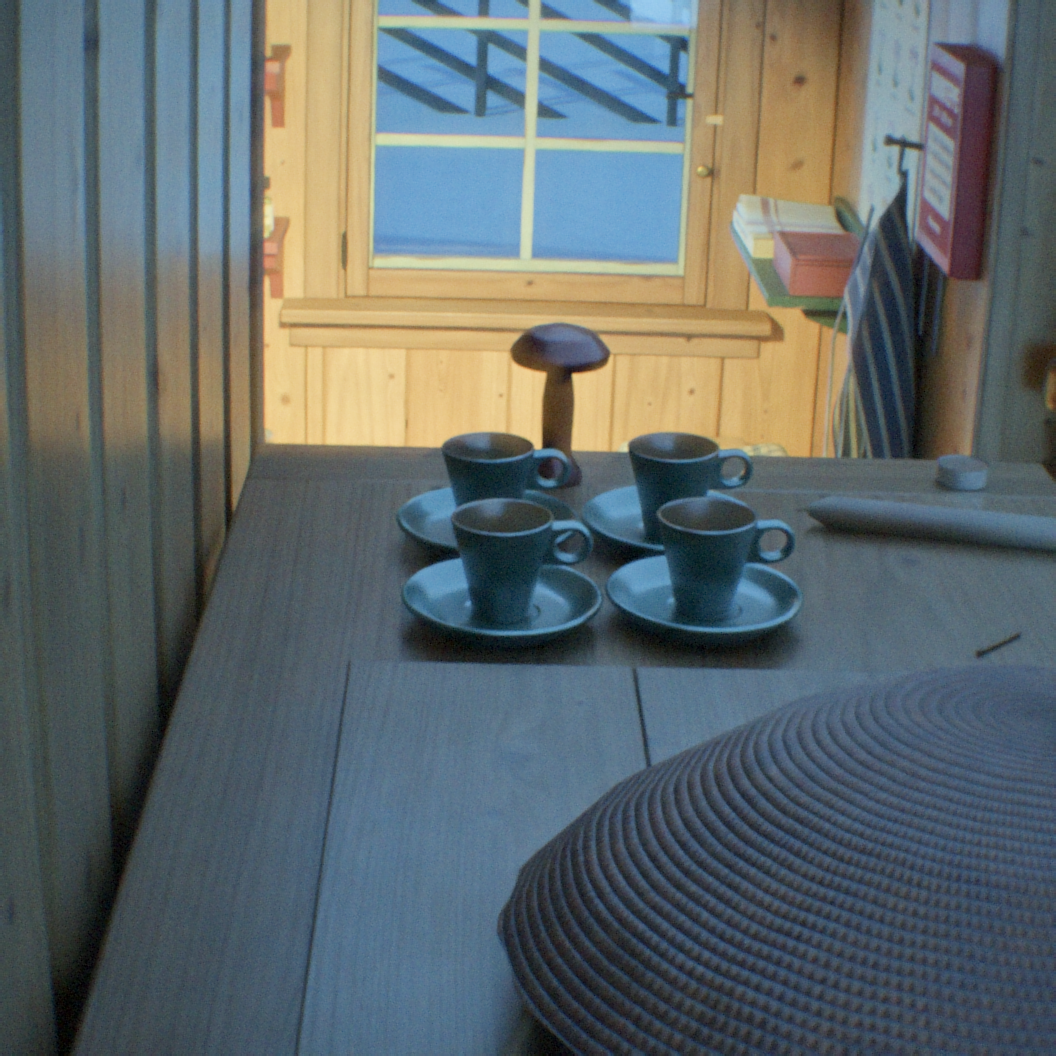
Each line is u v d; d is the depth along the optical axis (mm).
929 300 2798
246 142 1528
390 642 1232
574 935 779
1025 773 751
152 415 1143
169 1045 839
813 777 784
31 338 798
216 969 896
